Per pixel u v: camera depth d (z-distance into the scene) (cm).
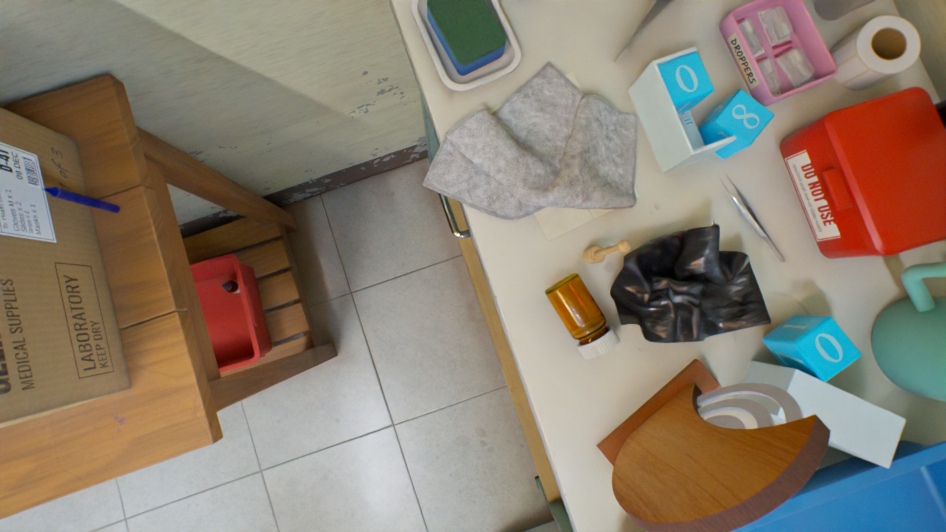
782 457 33.4
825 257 53.8
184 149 85.9
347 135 104.2
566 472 51.6
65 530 127.8
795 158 52.8
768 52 56.2
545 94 55.6
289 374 91.8
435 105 56.2
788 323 50.3
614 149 54.3
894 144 47.2
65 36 53.1
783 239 54.1
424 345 132.1
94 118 58.5
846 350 46.1
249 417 130.4
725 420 42.8
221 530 127.3
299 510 127.7
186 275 68.2
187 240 119.8
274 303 117.9
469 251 117.7
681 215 54.5
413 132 115.5
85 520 128.0
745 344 52.9
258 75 71.7
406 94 94.5
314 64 73.9
